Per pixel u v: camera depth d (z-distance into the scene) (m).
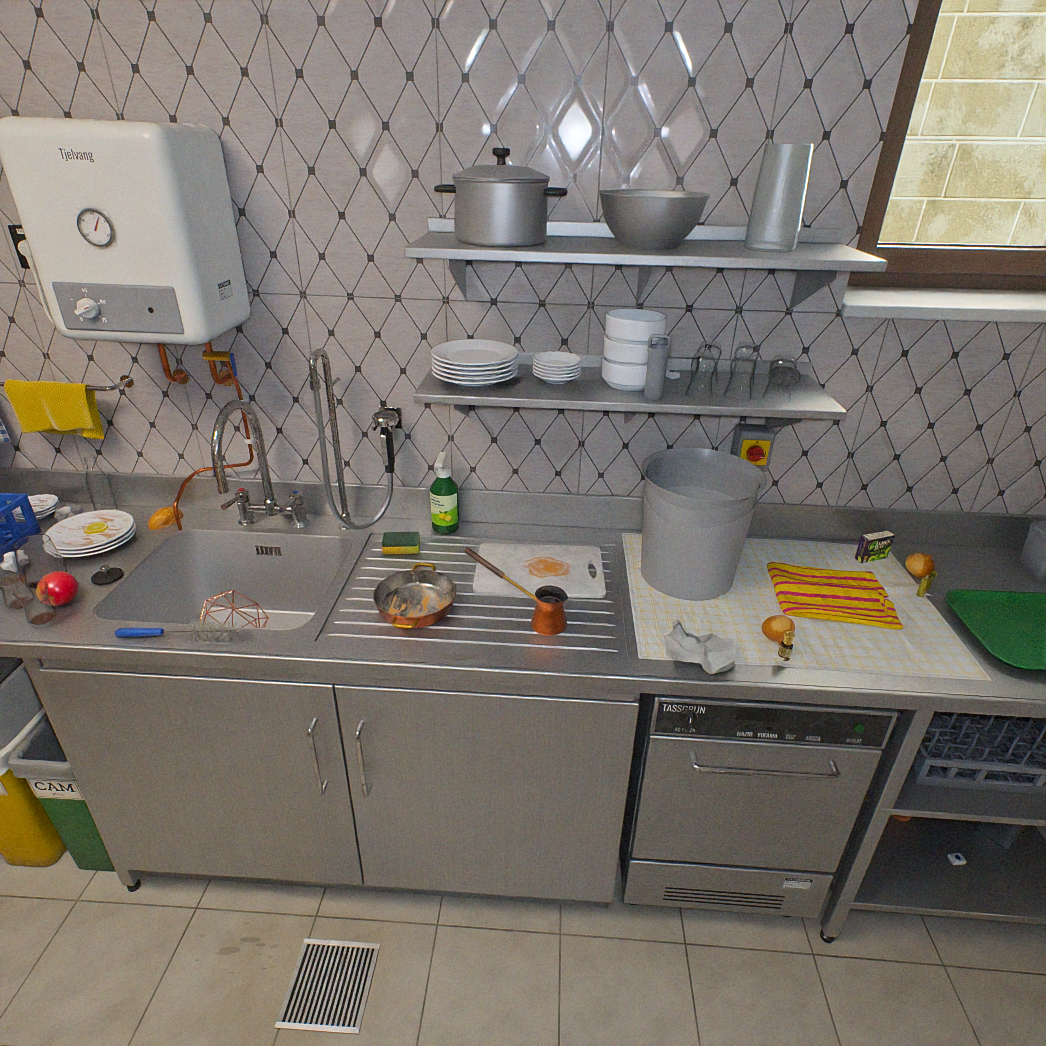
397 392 1.745
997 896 1.723
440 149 1.469
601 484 1.838
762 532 1.862
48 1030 1.586
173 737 1.536
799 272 1.526
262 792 1.611
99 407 1.818
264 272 1.619
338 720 1.485
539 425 1.766
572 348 1.662
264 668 1.406
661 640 1.463
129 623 1.478
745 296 1.578
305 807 1.629
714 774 1.505
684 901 1.744
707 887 1.711
